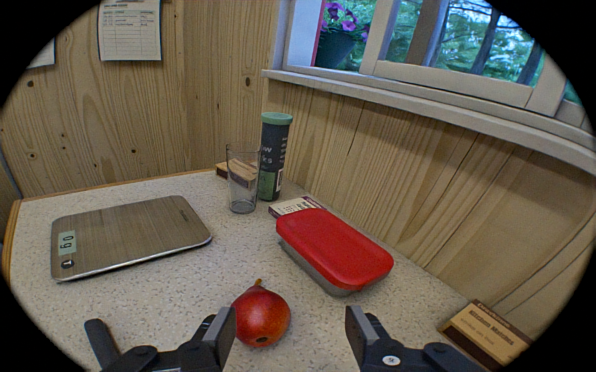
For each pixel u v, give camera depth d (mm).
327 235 370
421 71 349
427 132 342
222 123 891
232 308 133
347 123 450
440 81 334
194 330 275
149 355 86
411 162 375
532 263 276
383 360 84
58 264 309
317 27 564
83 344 234
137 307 291
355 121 435
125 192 515
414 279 382
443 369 76
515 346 244
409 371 86
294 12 492
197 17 820
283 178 649
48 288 289
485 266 325
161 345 253
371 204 461
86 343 236
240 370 240
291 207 497
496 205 297
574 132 224
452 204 343
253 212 500
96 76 898
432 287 370
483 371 70
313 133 529
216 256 386
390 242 451
